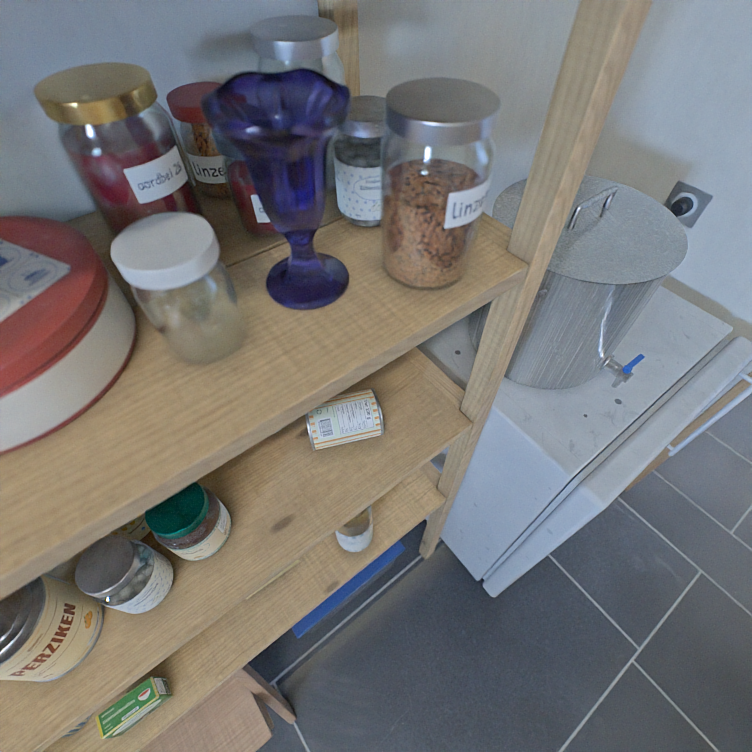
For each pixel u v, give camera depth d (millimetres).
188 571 556
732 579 1377
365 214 453
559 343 688
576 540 1450
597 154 1006
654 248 616
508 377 799
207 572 555
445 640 1275
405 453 658
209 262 293
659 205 688
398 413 701
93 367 317
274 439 672
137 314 391
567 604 1333
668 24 789
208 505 516
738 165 808
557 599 1341
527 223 413
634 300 620
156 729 721
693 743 1135
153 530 485
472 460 943
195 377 348
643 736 1143
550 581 1373
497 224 477
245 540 579
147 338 373
